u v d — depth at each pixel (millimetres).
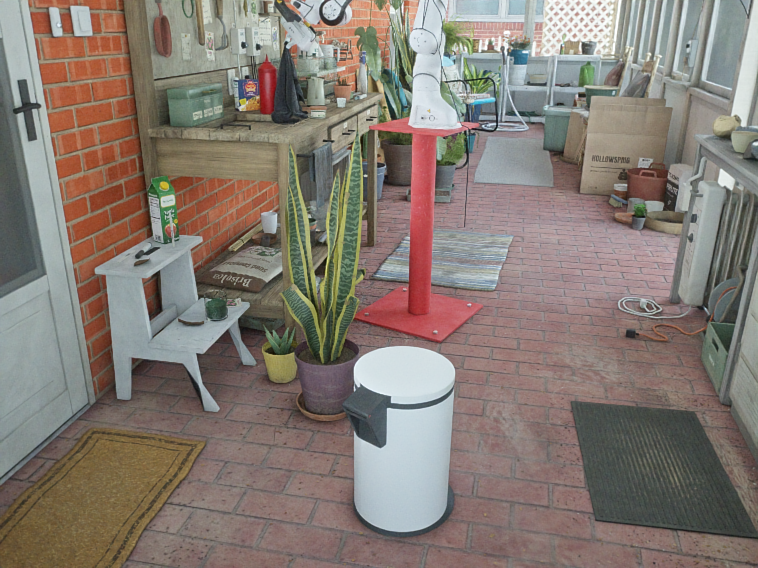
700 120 4646
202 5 2697
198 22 2708
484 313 3088
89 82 2157
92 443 2094
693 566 1660
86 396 2287
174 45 2578
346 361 2233
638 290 3378
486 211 4754
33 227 1978
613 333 2905
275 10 3479
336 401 2232
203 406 2290
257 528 1767
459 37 8356
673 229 4285
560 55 8578
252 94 2925
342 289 2168
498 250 3917
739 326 2257
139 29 2319
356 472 1773
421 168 2786
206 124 2582
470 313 3055
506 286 3407
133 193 2457
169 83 2545
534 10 8864
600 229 4375
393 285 3401
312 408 2256
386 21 6524
